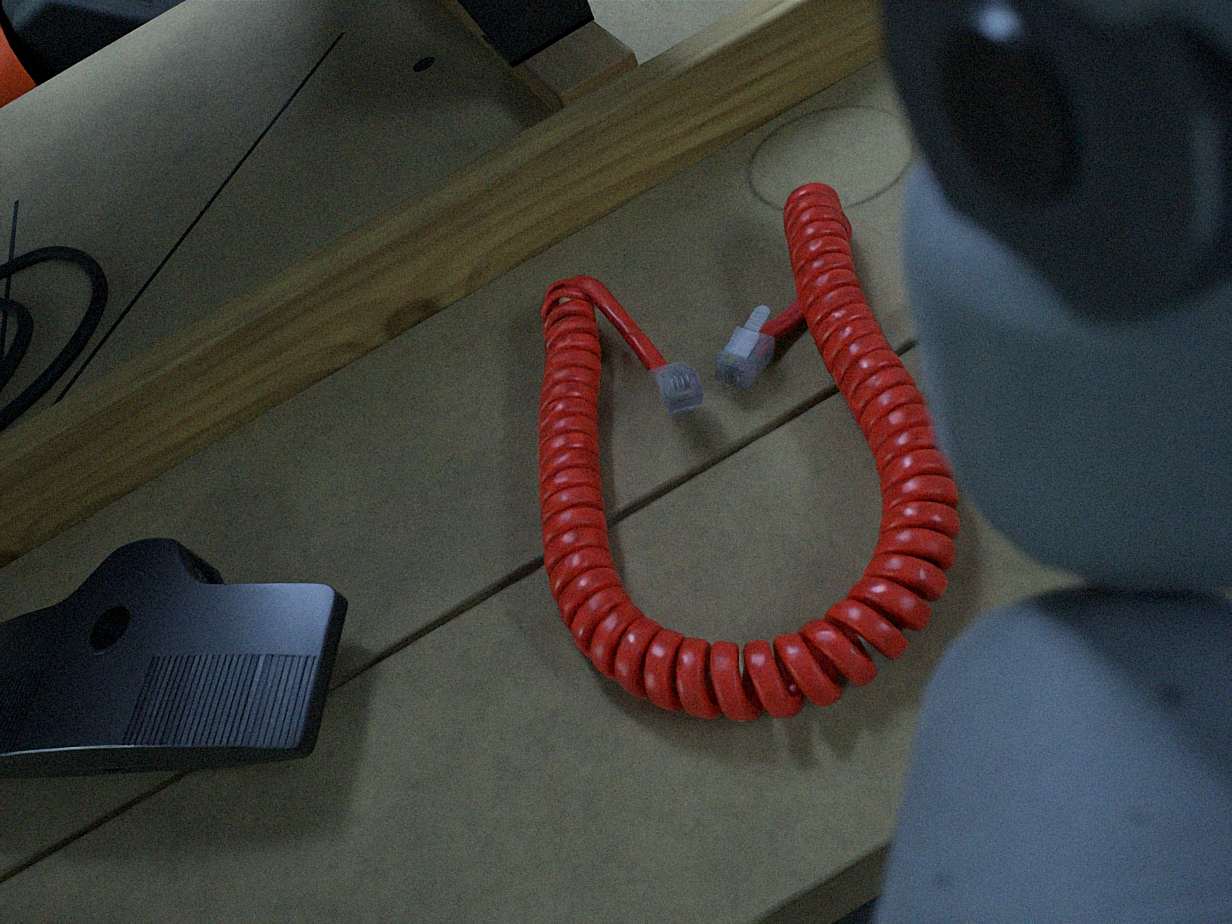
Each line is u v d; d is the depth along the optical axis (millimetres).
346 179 439
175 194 491
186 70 594
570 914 208
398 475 309
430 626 270
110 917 245
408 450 315
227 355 331
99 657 257
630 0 453
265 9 613
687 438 278
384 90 482
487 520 285
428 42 499
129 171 529
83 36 965
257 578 302
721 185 344
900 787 201
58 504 344
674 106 338
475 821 228
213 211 465
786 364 283
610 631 226
